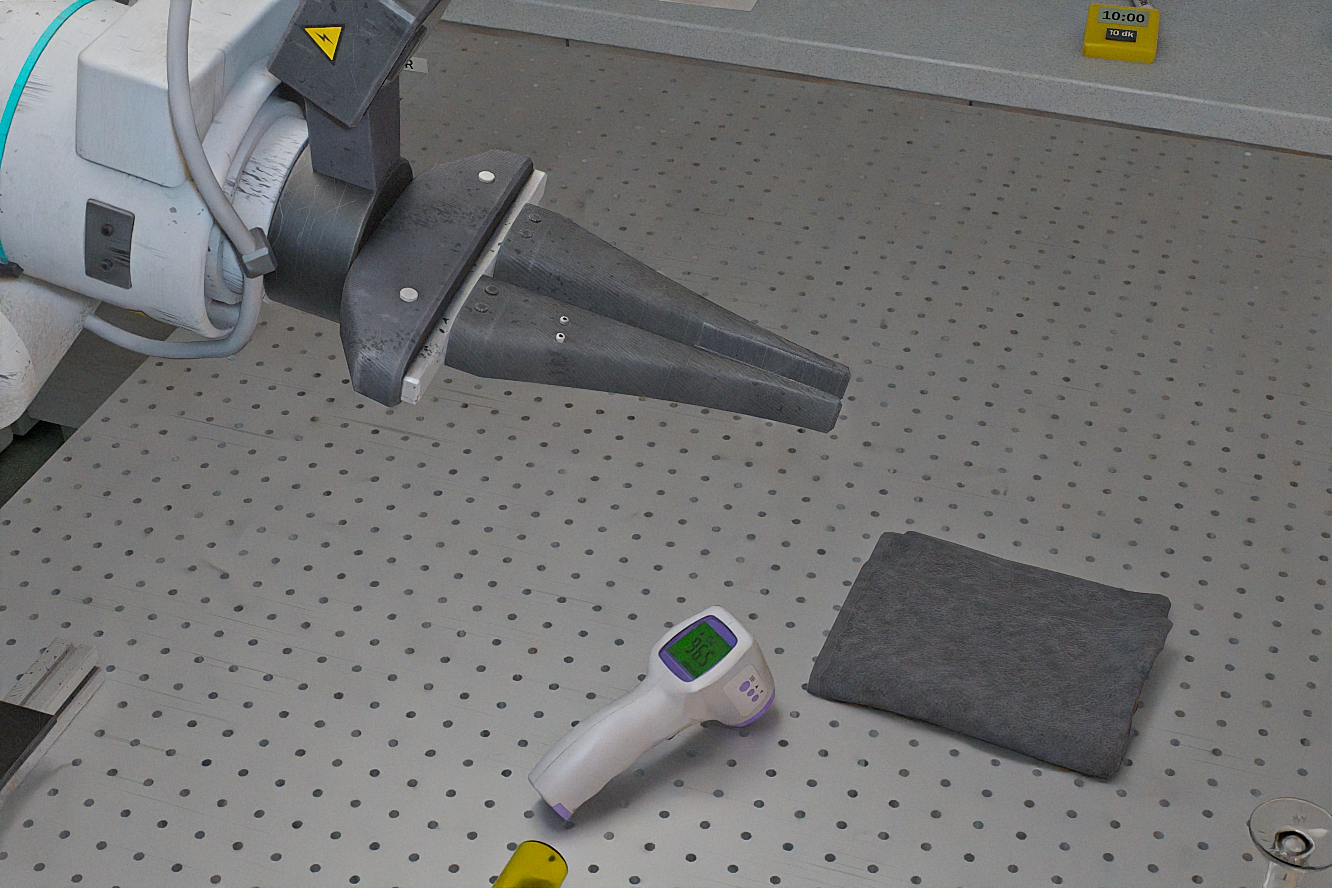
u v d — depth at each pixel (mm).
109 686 1154
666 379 597
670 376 596
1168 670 1156
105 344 2556
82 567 1244
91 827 1064
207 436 1358
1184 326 1460
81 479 1319
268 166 592
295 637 1188
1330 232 1568
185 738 1119
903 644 1155
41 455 2805
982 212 1600
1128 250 1548
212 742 1116
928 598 1189
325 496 1301
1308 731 1113
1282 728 1116
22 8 590
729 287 1509
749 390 600
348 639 1186
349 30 534
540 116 1748
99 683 1151
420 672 1162
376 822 1065
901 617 1175
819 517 1277
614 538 1262
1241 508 1280
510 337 584
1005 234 1571
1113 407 1374
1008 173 1653
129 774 1096
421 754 1107
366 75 542
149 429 1365
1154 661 1162
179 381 1413
